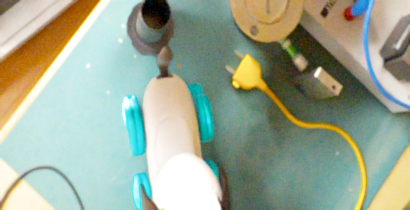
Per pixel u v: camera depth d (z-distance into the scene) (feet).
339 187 2.713
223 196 2.062
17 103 5.398
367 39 2.413
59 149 2.544
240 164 2.653
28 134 2.530
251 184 2.655
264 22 2.434
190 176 2.035
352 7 2.505
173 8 2.654
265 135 2.678
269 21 2.436
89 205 2.547
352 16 2.529
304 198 2.686
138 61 2.617
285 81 2.708
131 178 2.580
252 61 2.654
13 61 5.420
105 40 2.602
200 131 2.326
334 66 2.746
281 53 2.714
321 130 2.718
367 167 2.738
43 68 5.450
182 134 2.242
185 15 2.660
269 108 2.689
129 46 2.615
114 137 2.581
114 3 2.618
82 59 2.582
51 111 2.549
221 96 2.661
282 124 2.693
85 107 2.571
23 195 2.519
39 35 5.464
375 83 2.475
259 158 2.668
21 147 2.523
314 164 2.703
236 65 2.680
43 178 2.527
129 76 2.607
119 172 2.574
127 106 2.401
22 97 5.407
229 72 2.673
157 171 2.265
